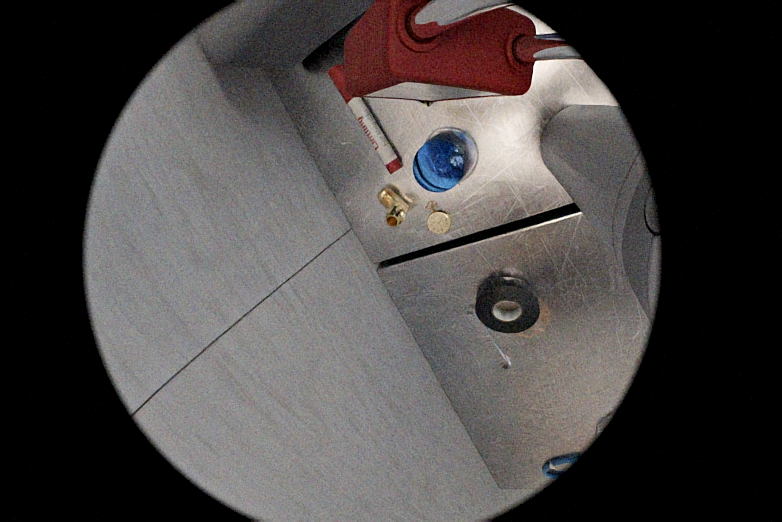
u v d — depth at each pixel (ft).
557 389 1.153
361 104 0.876
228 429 0.589
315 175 1.116
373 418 1.006
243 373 0.666
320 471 0.751
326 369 0.893
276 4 0.500
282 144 1.004
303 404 0.782
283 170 0.975
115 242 0.499
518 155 0.783
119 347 0.456
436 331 1.305
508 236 0.923
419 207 1.019
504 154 0.800
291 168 1.011
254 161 0.875
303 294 0.901
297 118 1.053
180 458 0.474
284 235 0.901
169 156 0.642
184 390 0.540
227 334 0.662
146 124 0.598
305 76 0.946
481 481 1.676
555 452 1.389
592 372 1.023
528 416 1.328
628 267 0.217
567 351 1.034
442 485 1.264
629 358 0.906
